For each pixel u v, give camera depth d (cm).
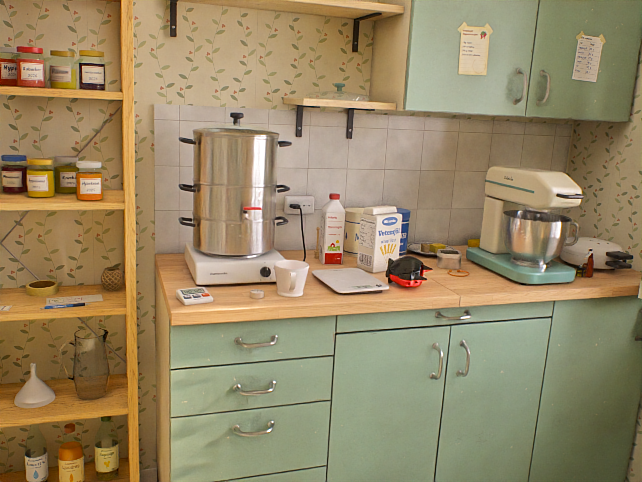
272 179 178.4
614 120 218.9
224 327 161.2
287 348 168.5
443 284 188.9
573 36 205.5
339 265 204.4
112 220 200.2
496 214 210.8
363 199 226.1
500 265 200.1
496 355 192.7
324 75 212.0
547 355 199.5
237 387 165.3
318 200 220.5
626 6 209.7
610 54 212.0
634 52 215.1
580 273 206.2
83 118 190.4
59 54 175.4
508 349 193.7
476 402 194.4
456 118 230.9
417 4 185.4
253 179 172.4
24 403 185.7
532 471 209.3
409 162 228.8
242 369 165.6
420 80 191.3
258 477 174.9
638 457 222.4
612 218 232.0
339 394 177.3
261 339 165.4
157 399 210.0
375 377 180.0
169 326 158.4
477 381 192.6
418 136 227.5
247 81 204.0
